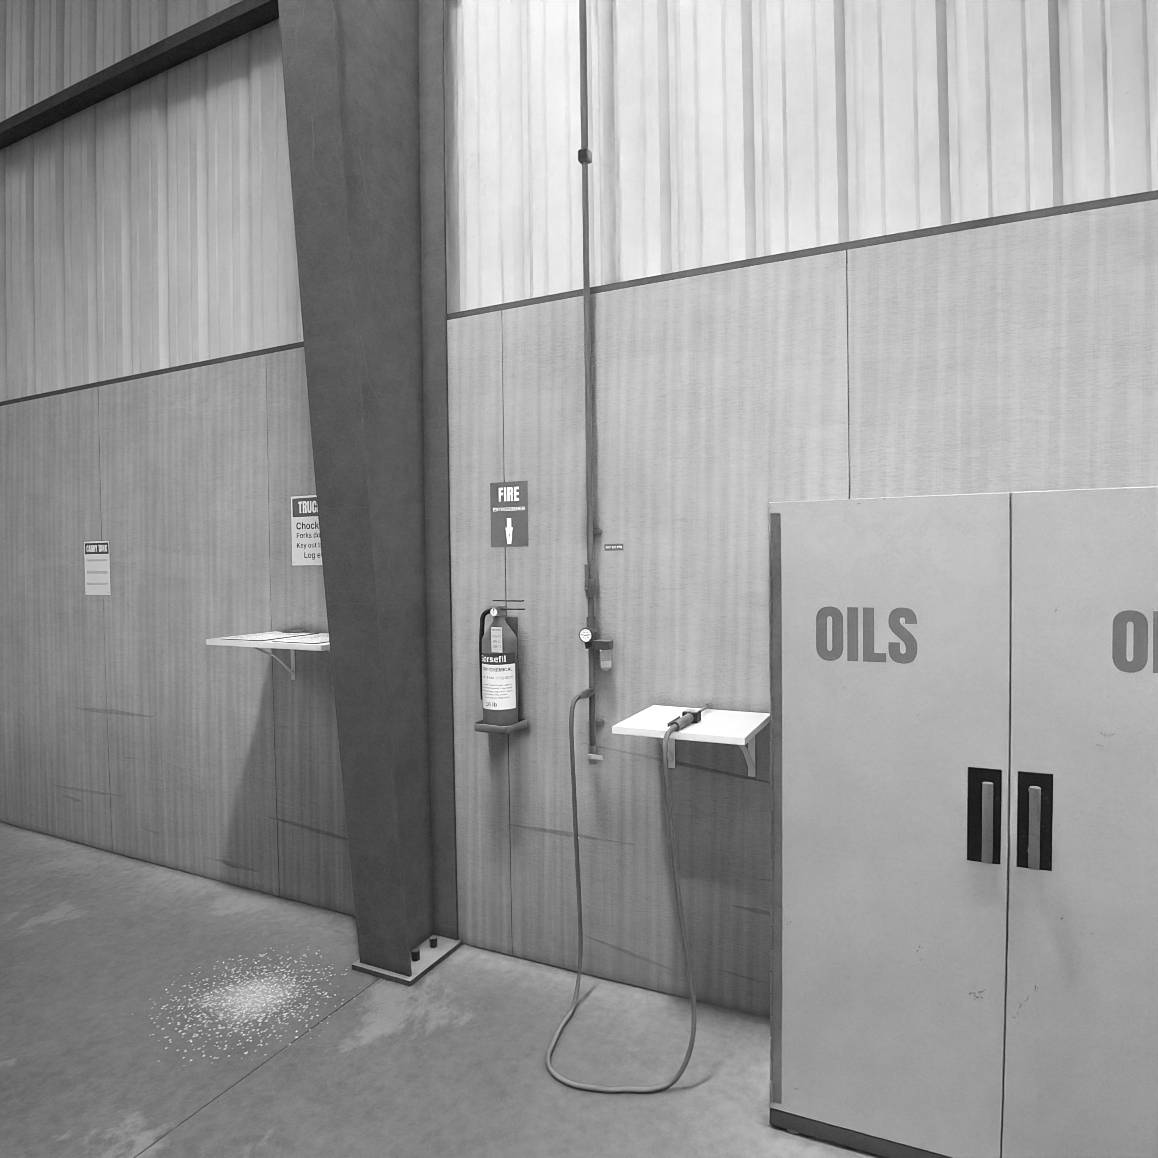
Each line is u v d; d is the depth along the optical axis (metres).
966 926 1.758
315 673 3.274
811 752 1.904
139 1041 2.363
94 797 3.996
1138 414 1.985
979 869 1.744
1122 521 1.606
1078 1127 1.665
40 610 4.162
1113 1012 1.632
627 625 2.639
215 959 2.872
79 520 3.982
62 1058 2.273
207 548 3.551
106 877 3.634
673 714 2.439
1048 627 1.672
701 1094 2.113
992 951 1.736
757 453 2.428
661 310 2.554
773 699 1.940
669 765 2.582
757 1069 2.214
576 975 2.748
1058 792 1.671
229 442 3.468
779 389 2.392
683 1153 1.897
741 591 2.463
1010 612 1.726
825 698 1.885
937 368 2.194
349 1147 1.927
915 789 1.800
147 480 3.729
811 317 2.344
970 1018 1.759
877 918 1.845
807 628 1.900
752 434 2.434
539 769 2.807
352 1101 2.098
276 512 3.349
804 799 1.914
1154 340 1.964
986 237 2.128
